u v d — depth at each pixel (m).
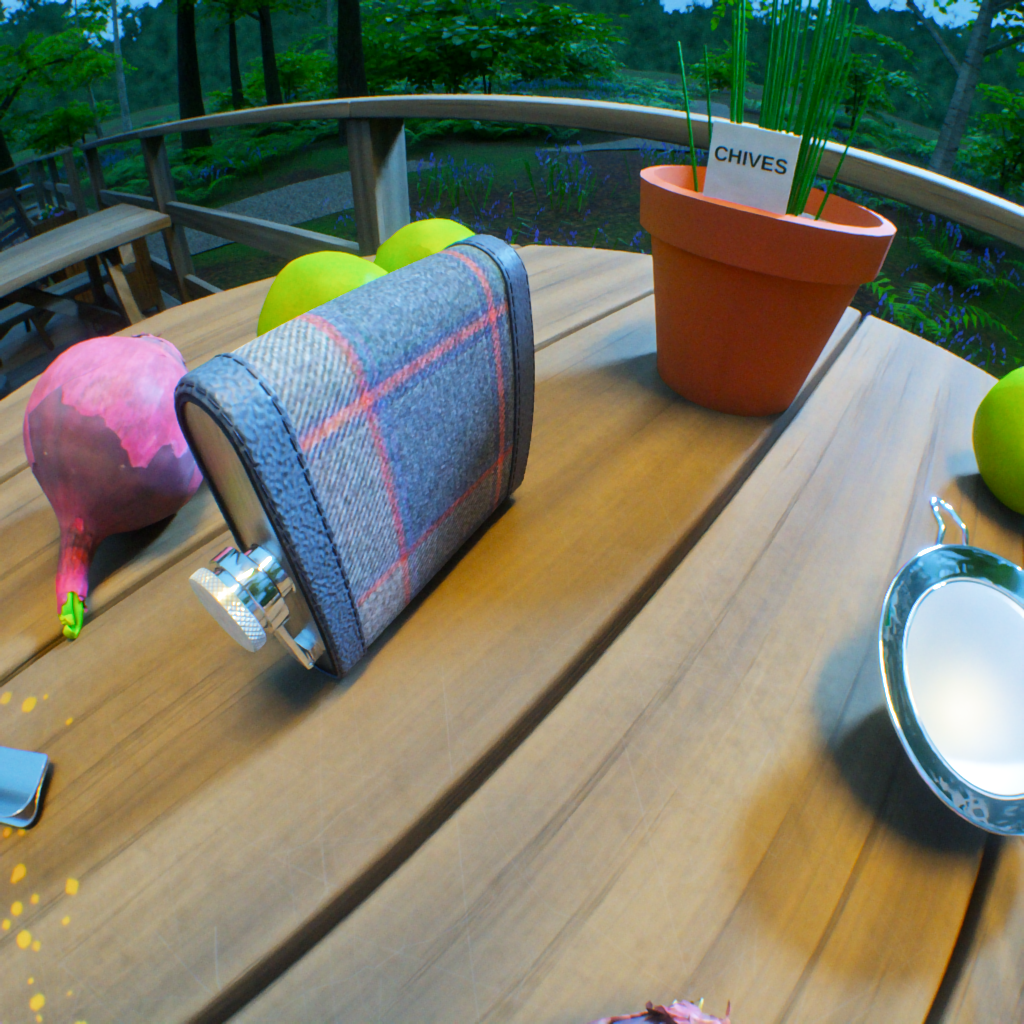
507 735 0.139
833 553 0.186
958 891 0.098
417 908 0.102
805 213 0.230
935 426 0.257
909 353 0.326
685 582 0.175
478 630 0.160
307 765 0.125
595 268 0.396
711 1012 0.085
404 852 0.122
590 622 0.163
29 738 0.116
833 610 0.167
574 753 0.132
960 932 0.095
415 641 0.156
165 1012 0.074
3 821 0.094
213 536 0.188
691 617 0.165
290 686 0.142
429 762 0.129
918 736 0.105
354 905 0.113
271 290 0.205
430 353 0.120
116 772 0.115
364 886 0.112
